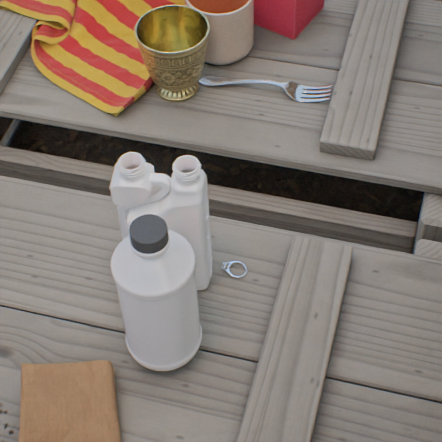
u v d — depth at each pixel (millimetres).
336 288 863
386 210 1314
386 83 1038
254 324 861
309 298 856
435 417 795
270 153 1000
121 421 802
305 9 1109
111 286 894
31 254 922
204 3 1105
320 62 1091
